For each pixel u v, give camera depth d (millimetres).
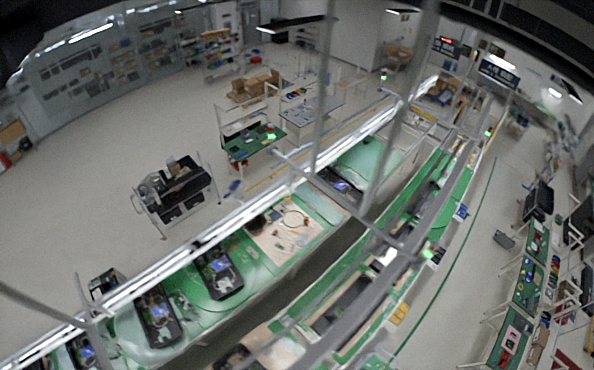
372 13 7461
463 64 9175
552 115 6528
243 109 6993
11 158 5258
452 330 2863
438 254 3049
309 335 2523
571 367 1629
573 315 1996
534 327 1729
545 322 1690
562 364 970
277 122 6530
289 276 3704
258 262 3068
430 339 2828
